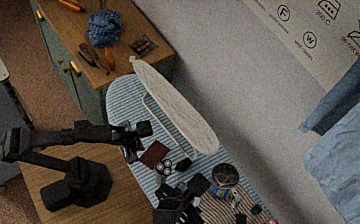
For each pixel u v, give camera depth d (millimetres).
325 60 789
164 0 1299
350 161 779
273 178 1334
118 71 1406
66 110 2268
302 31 799
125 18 1499
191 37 1291
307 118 845
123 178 1382
